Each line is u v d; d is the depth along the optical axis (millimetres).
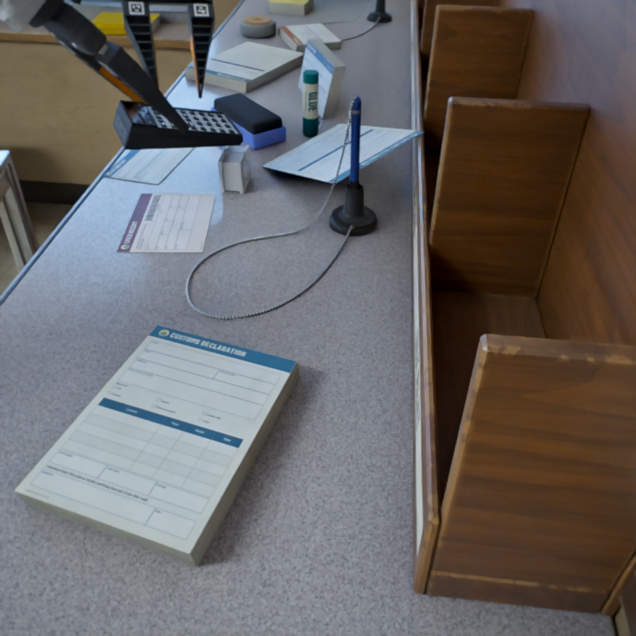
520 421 314
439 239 602
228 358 566
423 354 489
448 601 424
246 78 1144
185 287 689
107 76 763
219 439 495
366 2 1645
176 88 1151
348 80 1194
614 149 455
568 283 536
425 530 385
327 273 712
